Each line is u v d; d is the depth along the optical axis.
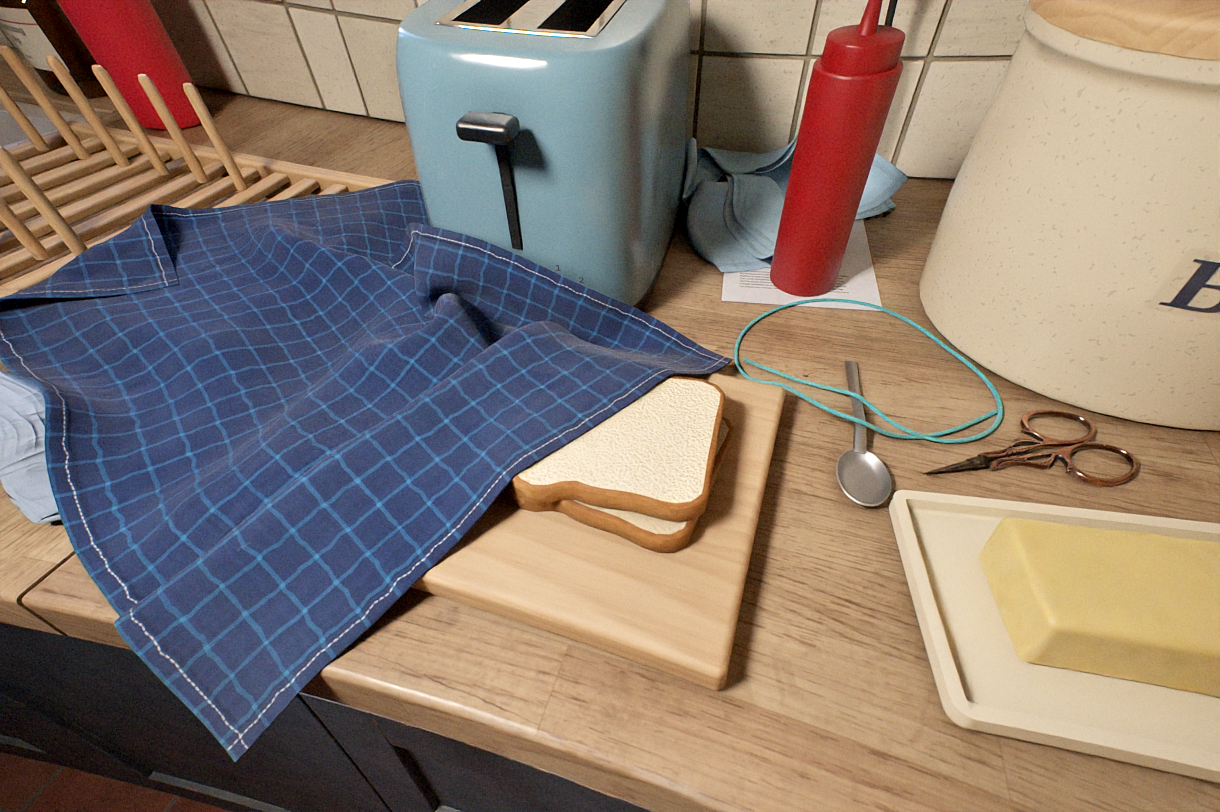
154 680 0.603
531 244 0.442
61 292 0.478
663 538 0.313
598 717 0.286
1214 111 0.316
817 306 0.510
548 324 0.419
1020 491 0.375
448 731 0.311
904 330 0.486
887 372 0.451
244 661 0.312
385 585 0.317
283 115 0.809
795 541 0.350
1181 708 0.289
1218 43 0.303
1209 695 0.293
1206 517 0.365
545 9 0.427
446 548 0.320
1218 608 0.281
